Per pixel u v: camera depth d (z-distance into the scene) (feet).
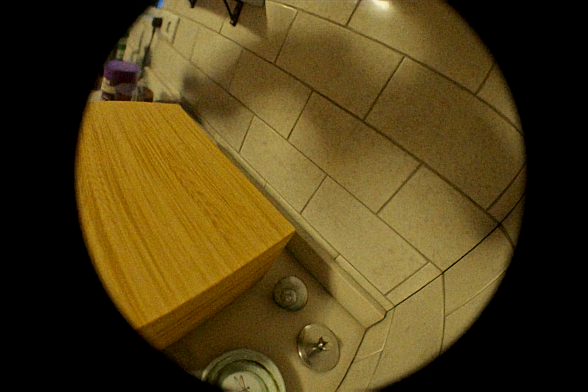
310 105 1.087
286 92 1.161
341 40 0.931
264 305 0.910
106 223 0.469
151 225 0.542
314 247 1.152
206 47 1.510
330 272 1.102
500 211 0.686
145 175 0.668
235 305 0.848
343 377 0.793
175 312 0.424
